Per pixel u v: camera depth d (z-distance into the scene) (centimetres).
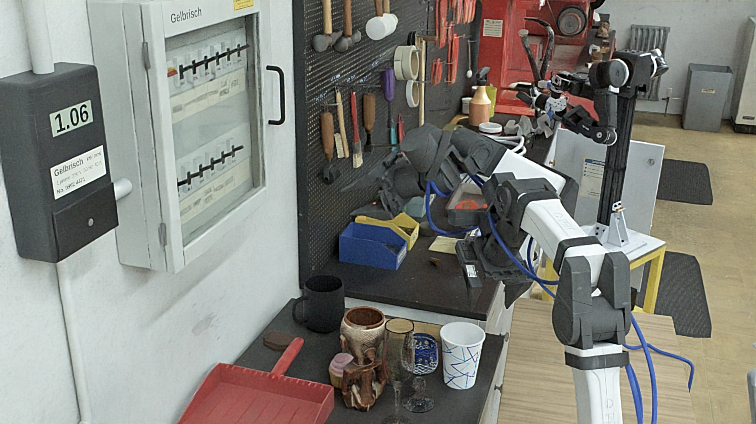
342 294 168.5
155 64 102.7
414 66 241.9
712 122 625.5
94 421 117.3
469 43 349.0
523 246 252.1
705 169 539.6
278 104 166.1
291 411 143.4
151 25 100.7
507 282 133.6
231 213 129.9
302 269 190.2
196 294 142.6
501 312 213.4
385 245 206.3
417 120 274.8
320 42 170.3
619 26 665.2
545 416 143.2
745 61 612.9
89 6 102.5
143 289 125.4
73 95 93.7
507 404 146.4
